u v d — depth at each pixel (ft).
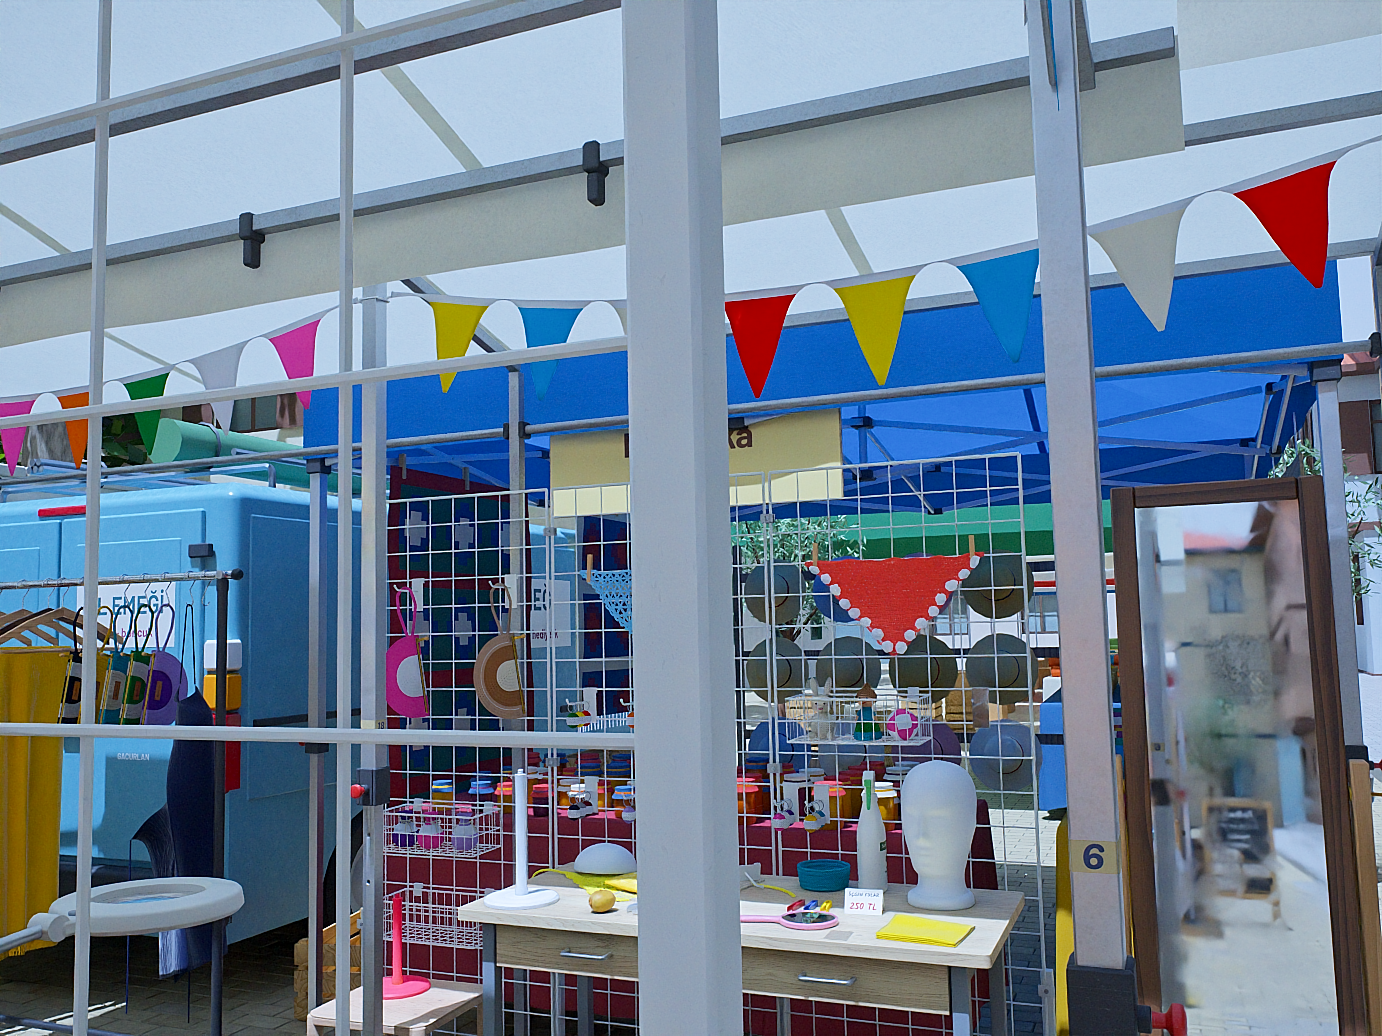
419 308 9.859
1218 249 8.140
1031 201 7.697
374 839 8.228
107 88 1.241
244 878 13.444
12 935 3.145
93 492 1.199
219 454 15.227
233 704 13.419
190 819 10.284
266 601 13.979
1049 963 14.604
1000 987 7.867
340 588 1.062
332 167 6.466
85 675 1.181
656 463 0.908
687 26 0.929
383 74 5.717
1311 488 7.129
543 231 6.231
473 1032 12.581
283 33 5.512
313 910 11.848
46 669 11.544
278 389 1.092
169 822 10.311
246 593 13.722
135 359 11.201
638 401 0.919
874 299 7.133
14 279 7.709
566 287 9.314
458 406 11.515
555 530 9.958
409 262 6.534
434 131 6.090
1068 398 3.318
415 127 6.082
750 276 8.903
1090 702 3.234
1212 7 5.745
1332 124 6.817
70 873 13.898
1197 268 8.251
